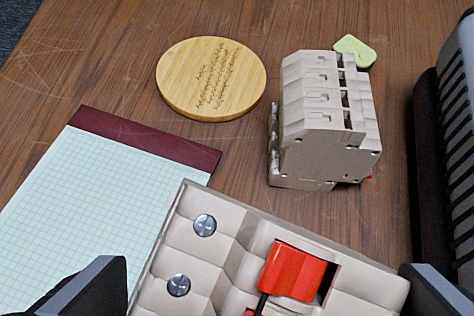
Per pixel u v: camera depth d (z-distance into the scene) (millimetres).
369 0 448
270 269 87
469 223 218
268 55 390
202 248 109
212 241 109
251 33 406
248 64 369
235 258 102
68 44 379
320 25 419
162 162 312
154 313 107
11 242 270
